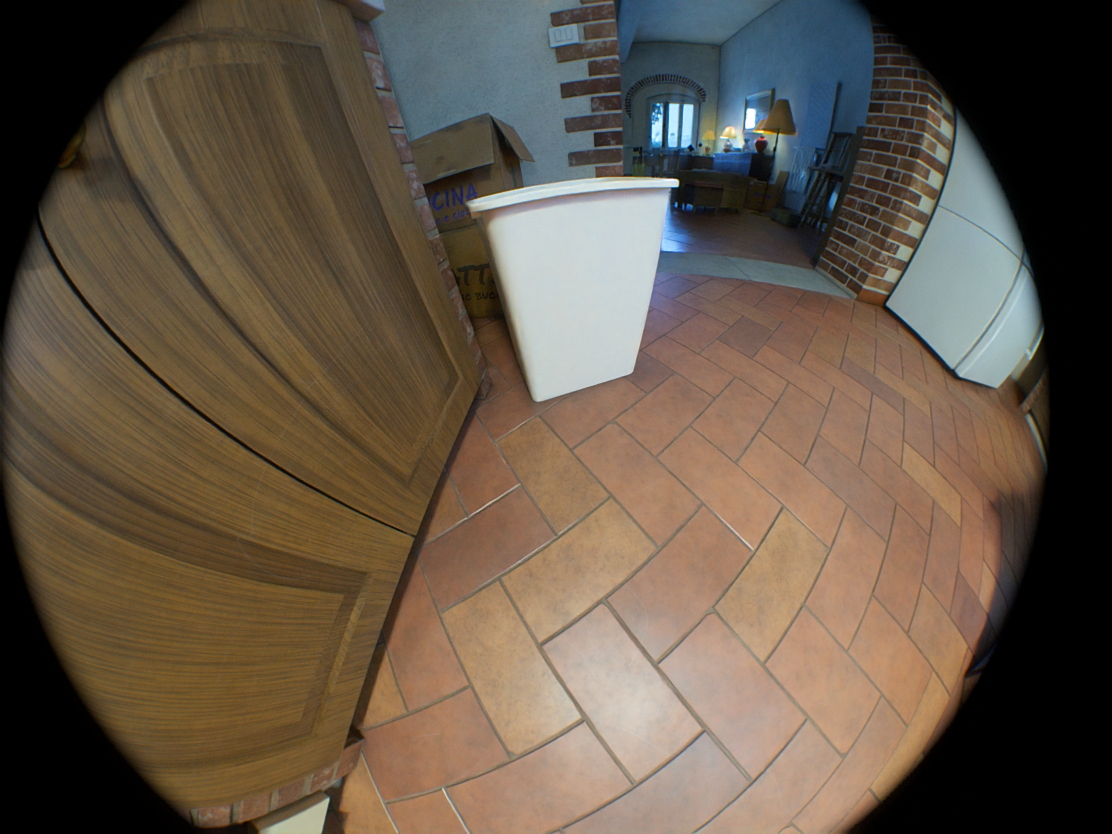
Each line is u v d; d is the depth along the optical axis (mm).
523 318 471
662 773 160
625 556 405
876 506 286
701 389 618
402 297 349
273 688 130
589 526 456
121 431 63
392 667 324
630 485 492
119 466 60
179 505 100
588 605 363
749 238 1527
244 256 135
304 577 206
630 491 484
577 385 673
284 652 158
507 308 475
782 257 1210
